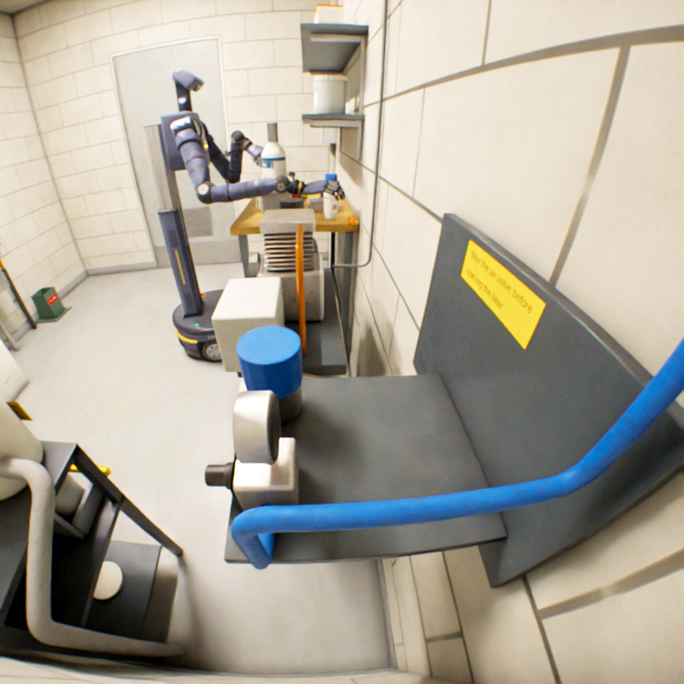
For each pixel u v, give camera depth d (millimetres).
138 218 2755
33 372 1820
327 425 401
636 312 163
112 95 2001
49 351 2008
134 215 2730
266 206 1252
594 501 178
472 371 374
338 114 990
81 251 2895
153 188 2590
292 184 1120
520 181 271
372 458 362
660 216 136
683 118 104
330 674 706
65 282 2720
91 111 2052
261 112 2258
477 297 354
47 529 397
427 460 358
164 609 876
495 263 308
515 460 281
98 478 641
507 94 259
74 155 2268
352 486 334
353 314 1595
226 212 2816
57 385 1728
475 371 366
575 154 194
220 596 931
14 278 2061
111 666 532
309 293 798
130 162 2403
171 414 1585
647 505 148
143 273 3045
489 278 323
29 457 492
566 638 192
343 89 988
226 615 883
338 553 277
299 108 2257
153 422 1537
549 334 234
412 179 594
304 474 346
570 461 207
